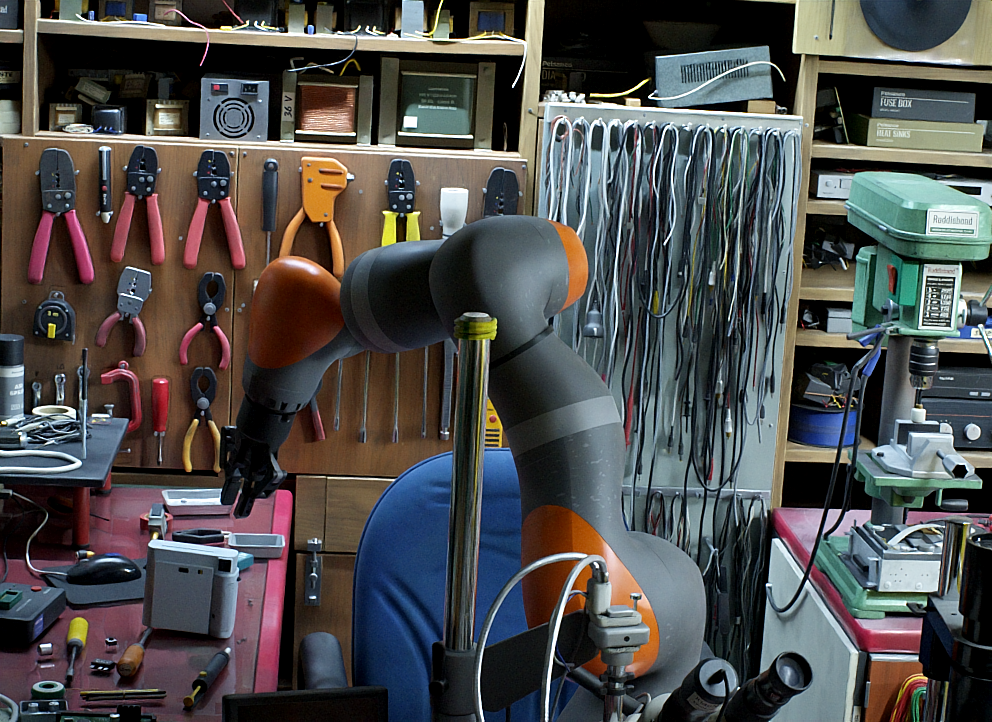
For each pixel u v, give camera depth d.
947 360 3.898
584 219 3.536
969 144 3.695
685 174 3.579
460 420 2.114
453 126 3.602
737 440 3.709
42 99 3.593
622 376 3.611
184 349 3.583
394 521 3.215
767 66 3.611
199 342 3.596
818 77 3.953
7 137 3.494
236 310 3.589
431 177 3.567
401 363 3.633
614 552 2.343
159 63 3.781
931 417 3.772
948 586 2.163
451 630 2.160
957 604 2.155
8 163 3.504
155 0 3.536
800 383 3.808
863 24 3.568
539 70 3.561
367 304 2.568
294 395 2.754
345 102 3.581
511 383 2.402
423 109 3.590
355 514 3.681
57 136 3.523
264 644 2.880
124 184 3.527
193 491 3.551
